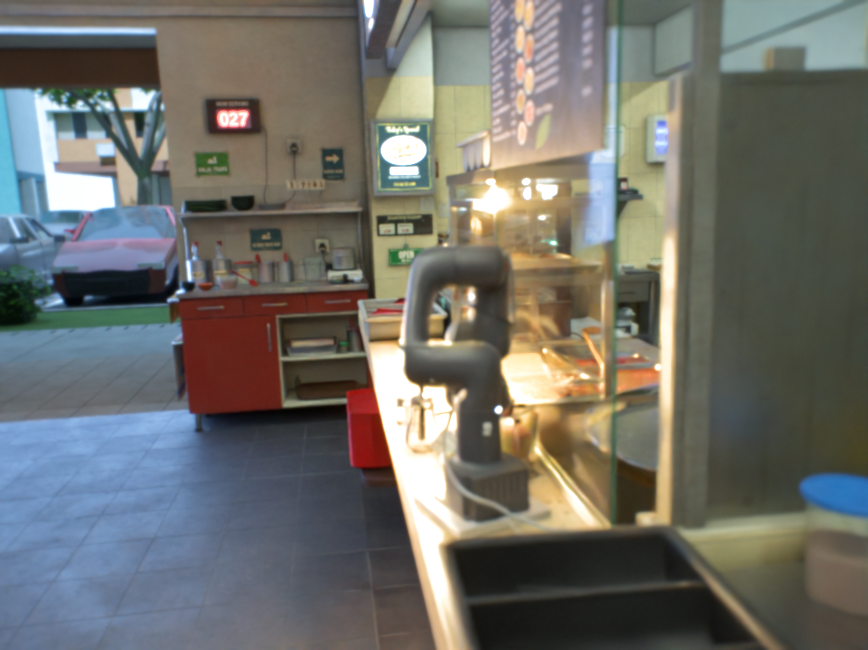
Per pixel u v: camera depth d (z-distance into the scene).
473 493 1.202
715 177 0.968
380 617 2.491
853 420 1.083
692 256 0.984
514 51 1.514
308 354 4.624
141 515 3.379
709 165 0.964
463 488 1.214
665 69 4.795
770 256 1.023
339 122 4.751
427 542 1.181
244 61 4.614
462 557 0.958
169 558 2.961
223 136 4.672
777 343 1.046
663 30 4.797
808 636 0.878
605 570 0.978
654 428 1.643
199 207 4.498
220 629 2.458
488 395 1.224
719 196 0.998
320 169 4.785
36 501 3.591
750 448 1.069
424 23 4.335
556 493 1.355
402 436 1.705
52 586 2.784
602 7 1.036
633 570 0.982
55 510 3.475
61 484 3.797
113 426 4.755
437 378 1.233
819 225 1.024
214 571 2.842
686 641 0.859
